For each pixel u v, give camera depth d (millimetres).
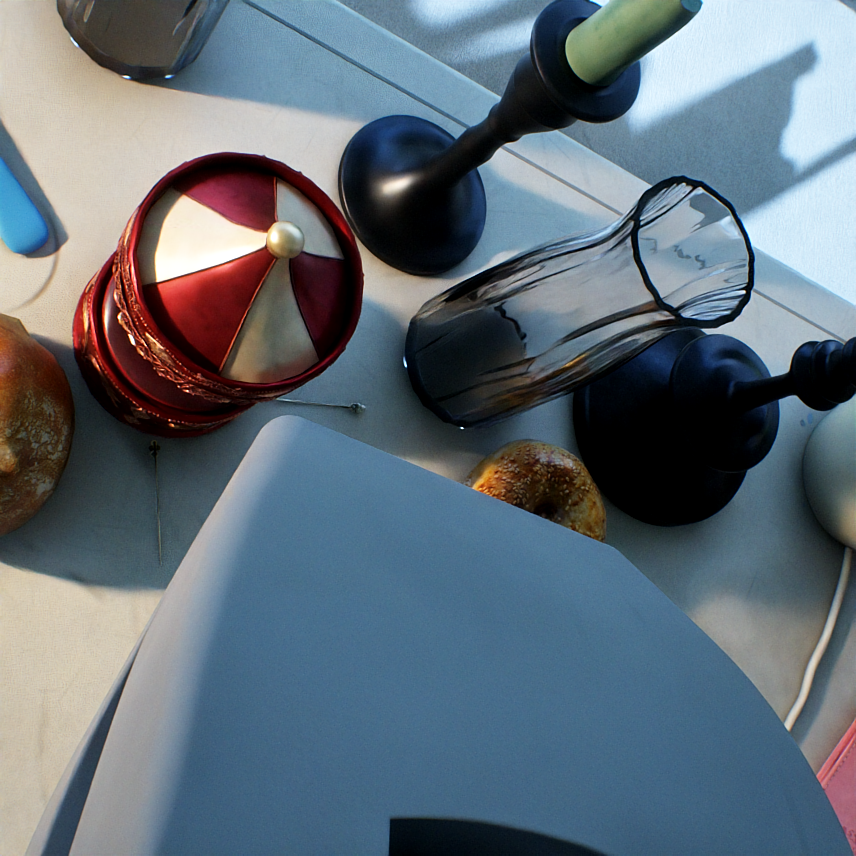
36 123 586
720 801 126
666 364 701
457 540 144
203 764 97
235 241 467
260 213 482
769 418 686
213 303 470
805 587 767
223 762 98
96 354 543
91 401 573
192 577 117
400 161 654
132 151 607
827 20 2020
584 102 519
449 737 112
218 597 111
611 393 693
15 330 522
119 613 561
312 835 98
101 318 546
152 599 569
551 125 548
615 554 176
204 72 634
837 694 763
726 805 126
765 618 747
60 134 590
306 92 661
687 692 139
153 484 580
